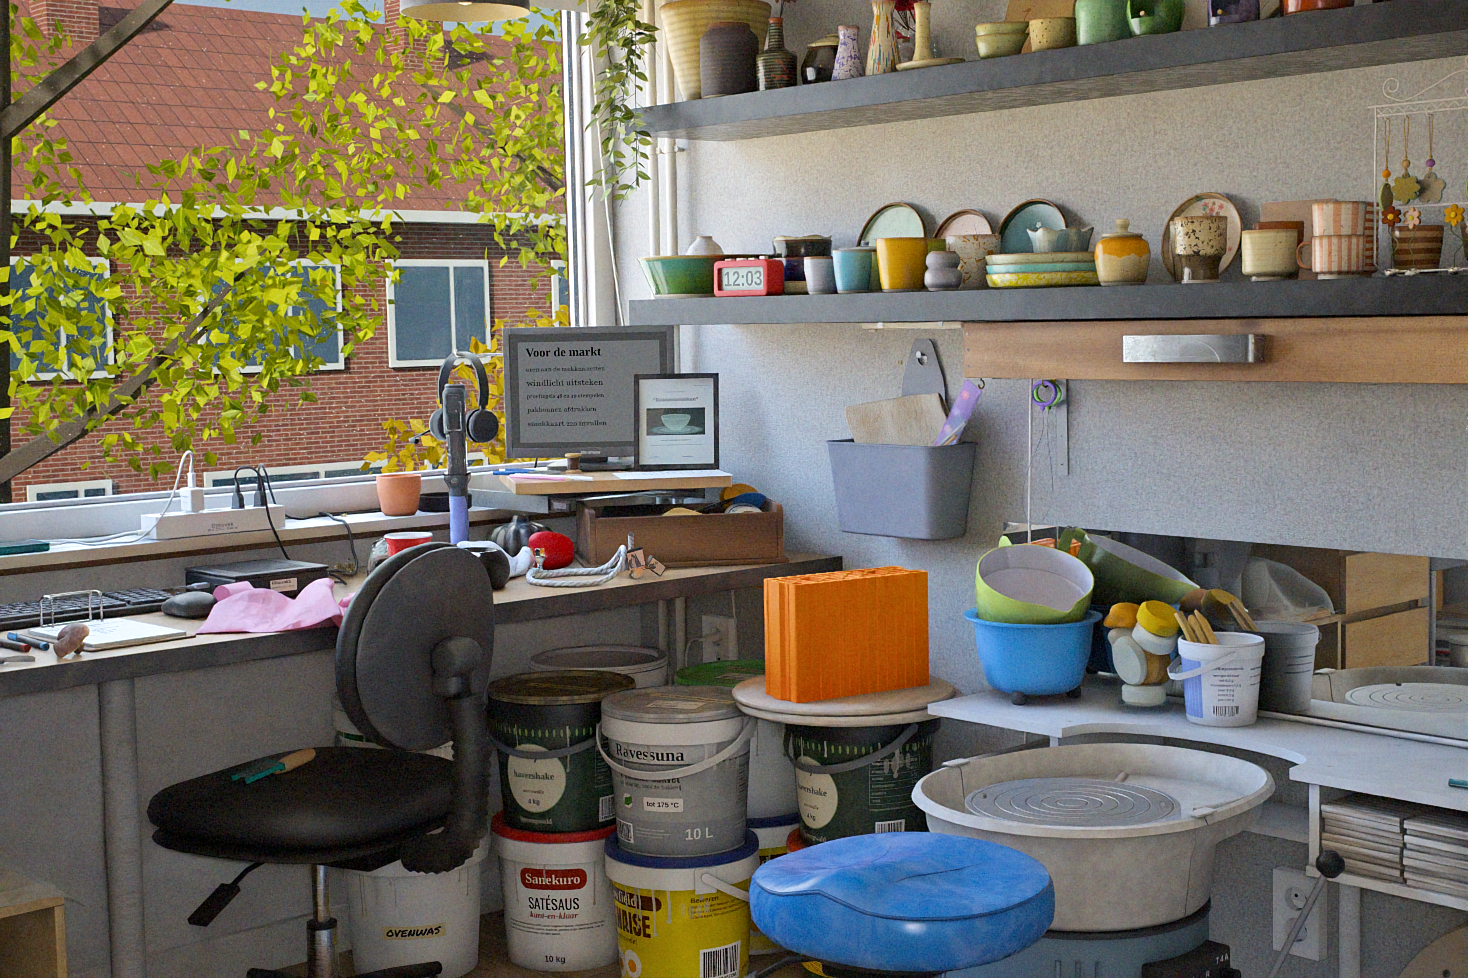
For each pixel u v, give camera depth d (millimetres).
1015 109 3460
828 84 3427
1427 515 2950
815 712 3314
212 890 3660
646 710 3521
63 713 3450
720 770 3482
